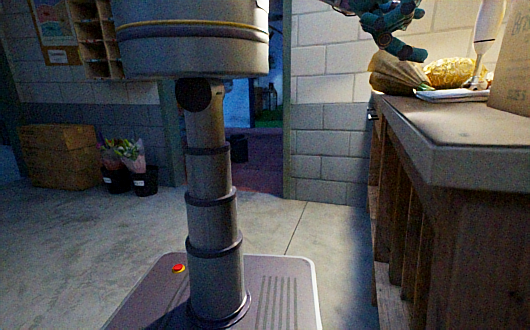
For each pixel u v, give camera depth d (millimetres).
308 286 965
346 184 2181
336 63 1975
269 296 924
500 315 281
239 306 861
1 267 1650
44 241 1887
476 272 277
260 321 835
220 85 752
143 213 2213
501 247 265
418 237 910
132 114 2691
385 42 682
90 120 2882
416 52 666
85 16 2444
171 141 2631
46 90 2959
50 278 1525
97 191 2727
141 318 867
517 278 268
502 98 430
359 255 1600
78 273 1547
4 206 2478
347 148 2103
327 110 2077
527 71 370
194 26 533
